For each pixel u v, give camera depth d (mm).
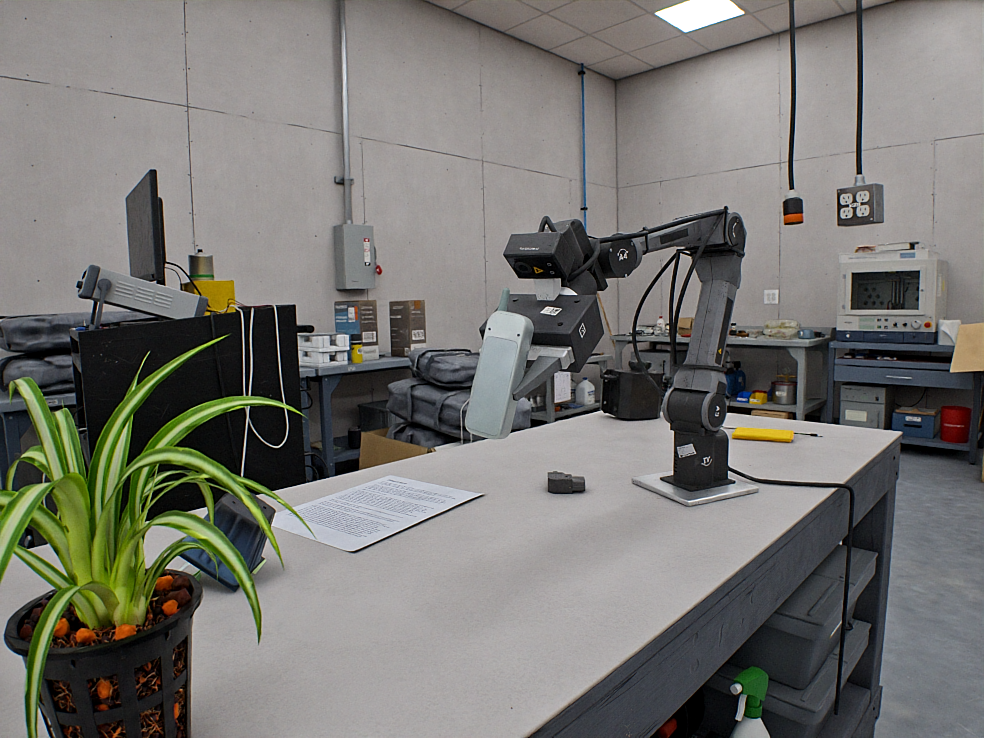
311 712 459
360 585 676
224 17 3610
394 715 455
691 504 903
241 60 3706
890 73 4736
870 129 4889
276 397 1928
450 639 562
